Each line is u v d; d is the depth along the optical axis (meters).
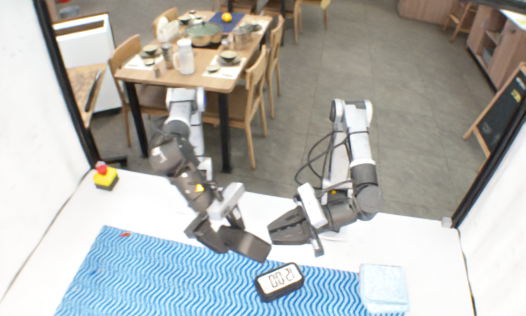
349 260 0.999
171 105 0.786
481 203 0.972
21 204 0.882
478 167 2.639
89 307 0.833
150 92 2.413
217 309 0.866
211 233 0.658
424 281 0.946
